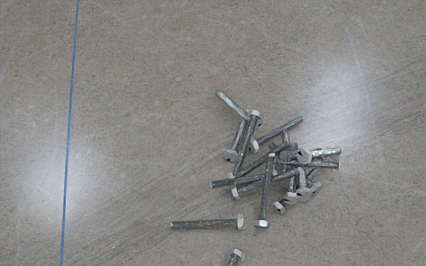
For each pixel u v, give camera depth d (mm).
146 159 1019
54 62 1151
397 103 1073
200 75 1121
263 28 1187
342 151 1018
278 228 940
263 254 915
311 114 1064
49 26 1207
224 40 1171
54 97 1101
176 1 1238
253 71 1124
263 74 1119
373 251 912
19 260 918
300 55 1144
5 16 1229
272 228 940
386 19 1194
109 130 1055
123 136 1047
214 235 936
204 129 1051
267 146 1028
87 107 1086
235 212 958
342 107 1071
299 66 1128
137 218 956
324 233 932
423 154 1010
